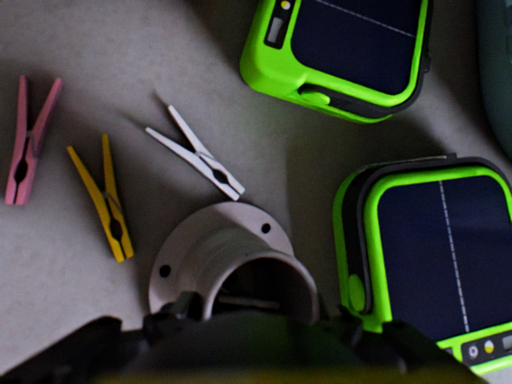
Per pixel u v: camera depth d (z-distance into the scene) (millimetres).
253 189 311
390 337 165
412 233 290
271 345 85
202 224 287
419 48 337
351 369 89
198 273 234
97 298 263
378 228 283
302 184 323
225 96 325
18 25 295
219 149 312
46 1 305
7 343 244
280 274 247
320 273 308
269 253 201
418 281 282
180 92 315
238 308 264
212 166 296
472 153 377
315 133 338
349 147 343
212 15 341
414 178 302
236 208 297
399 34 336
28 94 281
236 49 338
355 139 347
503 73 356
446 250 294
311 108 339
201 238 283
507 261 306
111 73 304
